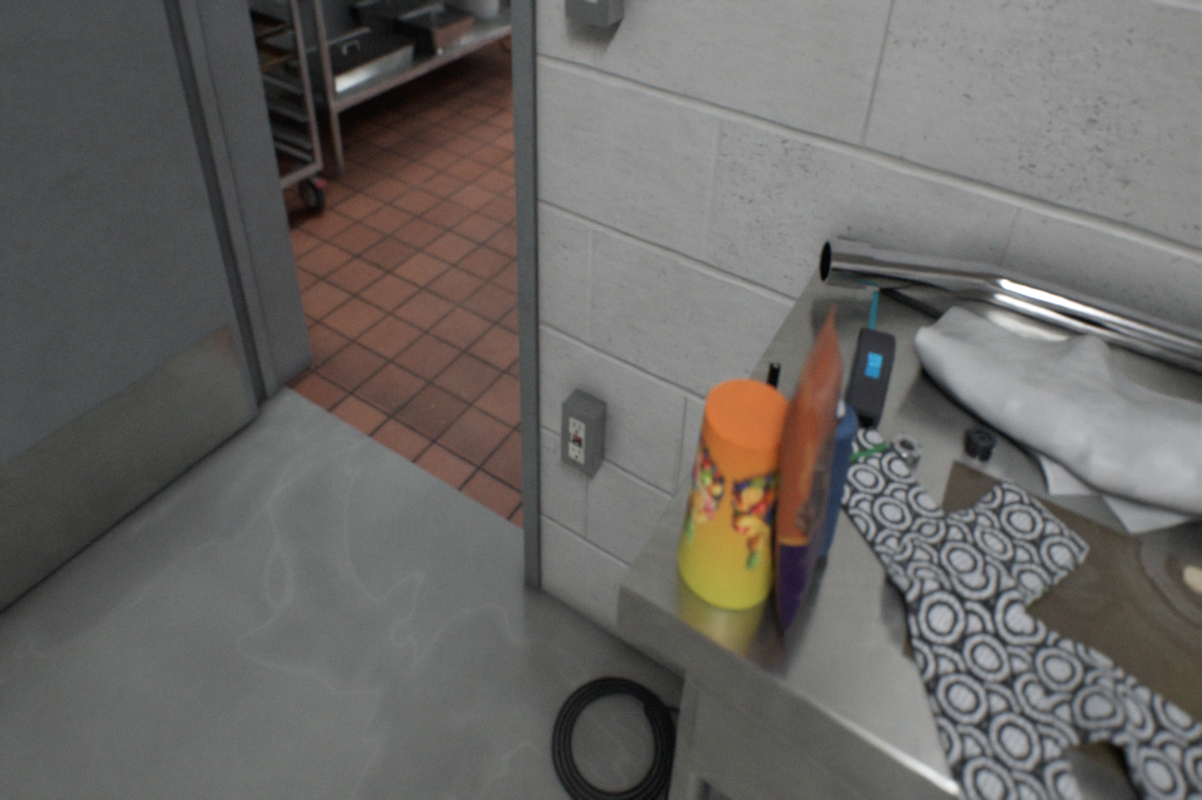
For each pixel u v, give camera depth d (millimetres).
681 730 715
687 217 1146
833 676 547
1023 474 706
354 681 1567
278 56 2679
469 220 2968
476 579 1762
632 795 1425
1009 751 508
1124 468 659
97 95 1517
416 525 1867
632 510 1479
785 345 832
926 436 737
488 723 1517
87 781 1399
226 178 1857
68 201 1523
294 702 1528
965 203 930
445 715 1524
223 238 1911
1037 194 885
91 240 1583
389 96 3832
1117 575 625
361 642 1631
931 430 744
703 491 554
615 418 1401
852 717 525
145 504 1872
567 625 1687
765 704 560
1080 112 830
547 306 1378
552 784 1438
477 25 3859
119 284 1660
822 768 598
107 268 1628
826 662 554
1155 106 793
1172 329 825
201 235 1801
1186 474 644
